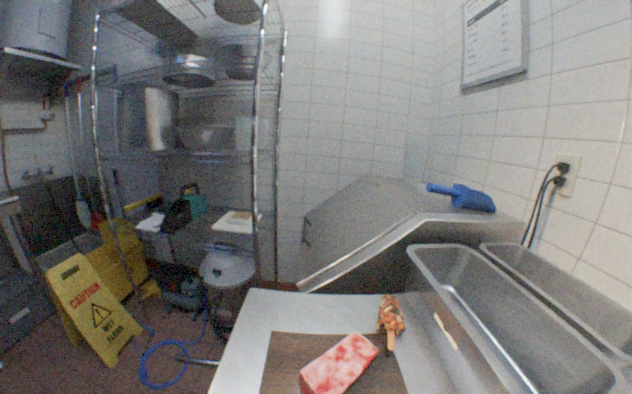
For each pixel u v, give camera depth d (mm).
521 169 424
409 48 865
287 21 835
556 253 291
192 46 860
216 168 1081
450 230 366
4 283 412
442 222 360
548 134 325
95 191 1128
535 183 374
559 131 292
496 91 497
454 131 764
